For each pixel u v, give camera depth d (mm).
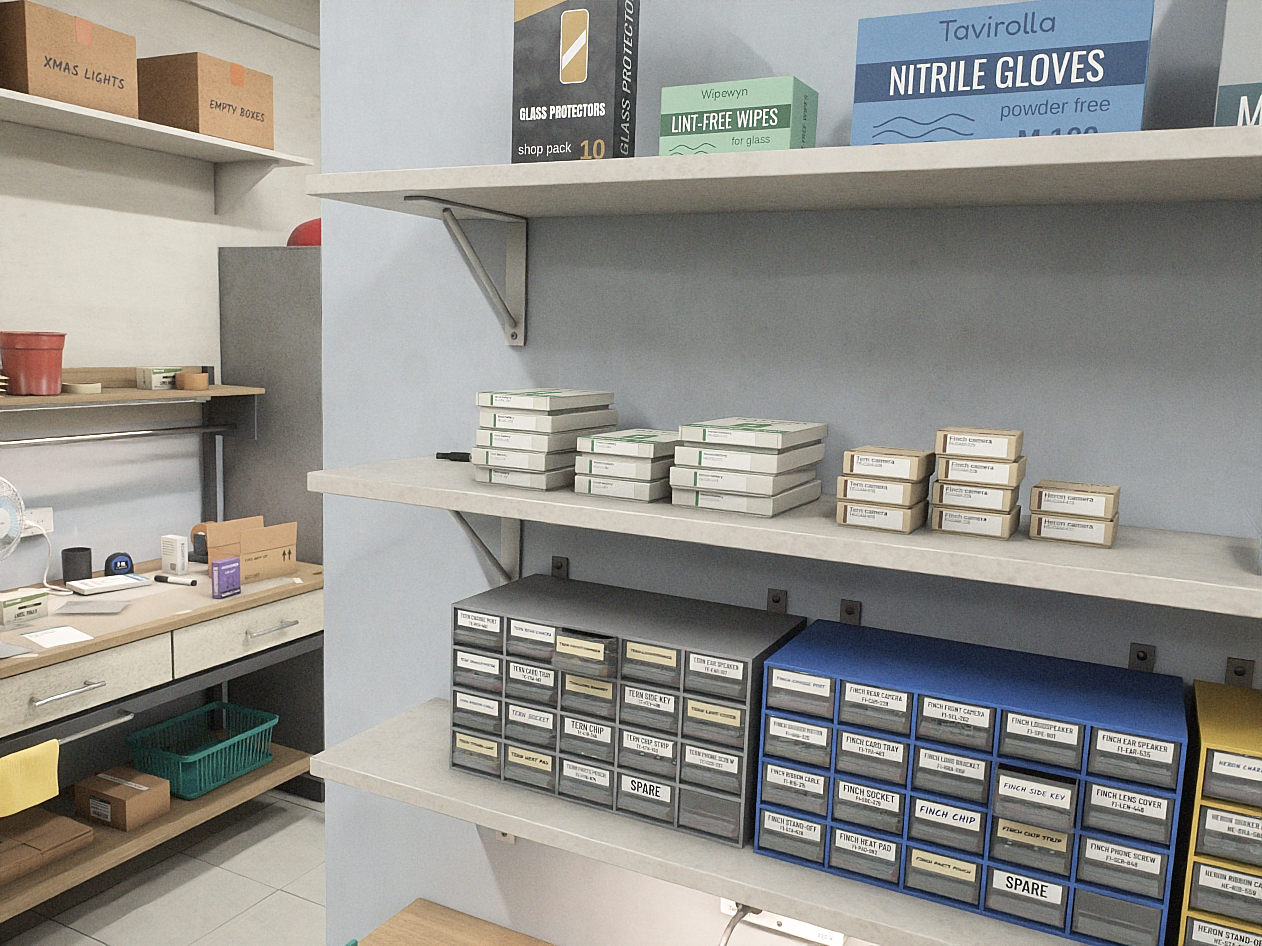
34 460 2814
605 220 1005
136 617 2561
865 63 772
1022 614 865
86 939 2587
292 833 3159
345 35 1127
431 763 987
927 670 806
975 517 741
